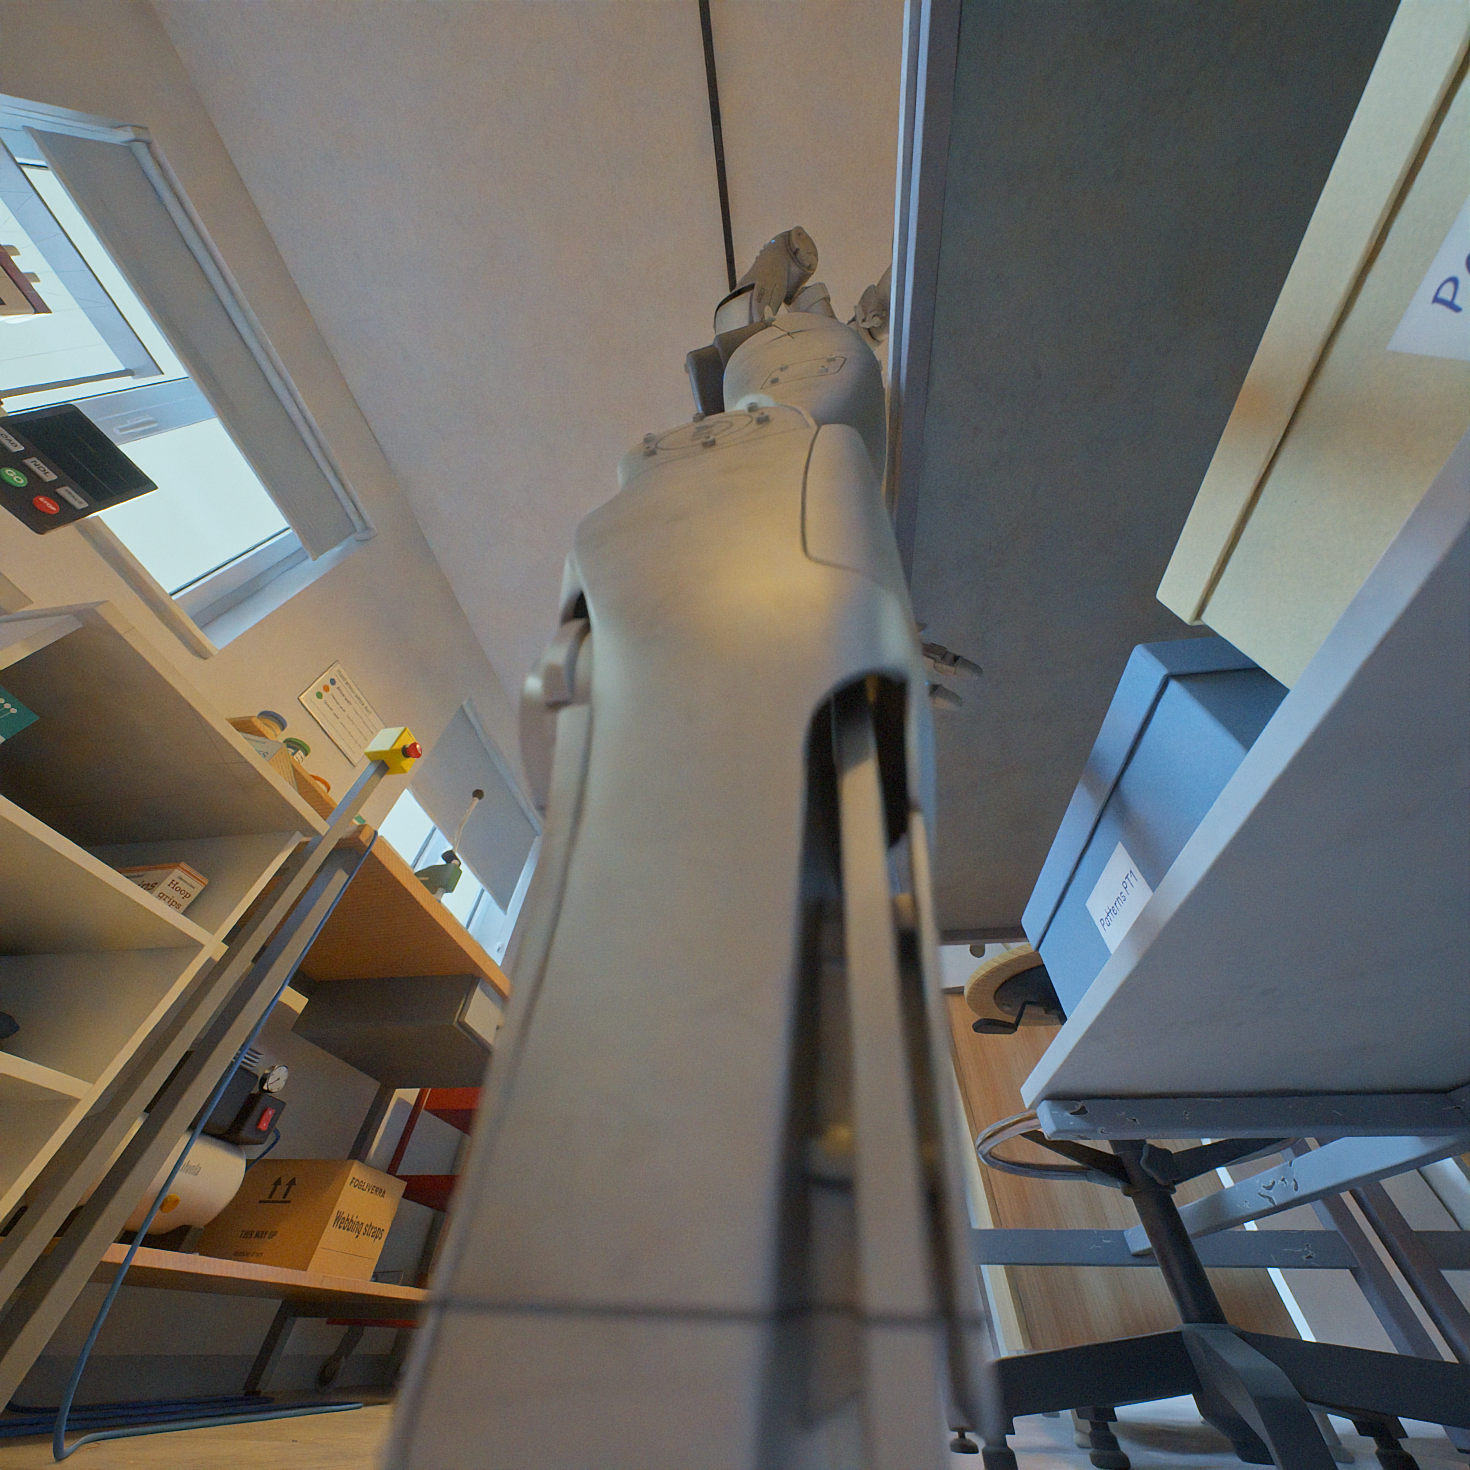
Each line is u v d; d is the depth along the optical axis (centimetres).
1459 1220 200.6
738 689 9.0
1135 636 88.1
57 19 128.8
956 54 47.0
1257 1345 63.6
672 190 172.4
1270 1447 45.4
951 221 56.3
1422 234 19.0
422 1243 211.3
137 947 89.5
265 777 97.0
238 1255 117.0
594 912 7.3
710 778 8.2
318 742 183.5
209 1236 119.7
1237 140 52.2
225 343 168.1
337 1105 179.2
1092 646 89.5
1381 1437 69.2
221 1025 90.0
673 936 6.8
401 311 194.0
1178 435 68.9
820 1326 5.3
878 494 14.0
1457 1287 188.8
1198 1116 48.1
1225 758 29.5
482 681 285.3
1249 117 51.2
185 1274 89.3
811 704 8.5
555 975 6.8
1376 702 20.2
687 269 185.0
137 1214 93.7
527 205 175.3
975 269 58.7
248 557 182.5
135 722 88.6
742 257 182.7
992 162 53.4
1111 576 81.5
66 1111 71.4
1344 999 36.6
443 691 252.3
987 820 119.1
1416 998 36.3
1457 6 17.2
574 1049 6.1
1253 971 34.2
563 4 148.9
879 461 27.0
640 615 10.8
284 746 105.0
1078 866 46.2
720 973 6.3
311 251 183.7
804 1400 5.0
